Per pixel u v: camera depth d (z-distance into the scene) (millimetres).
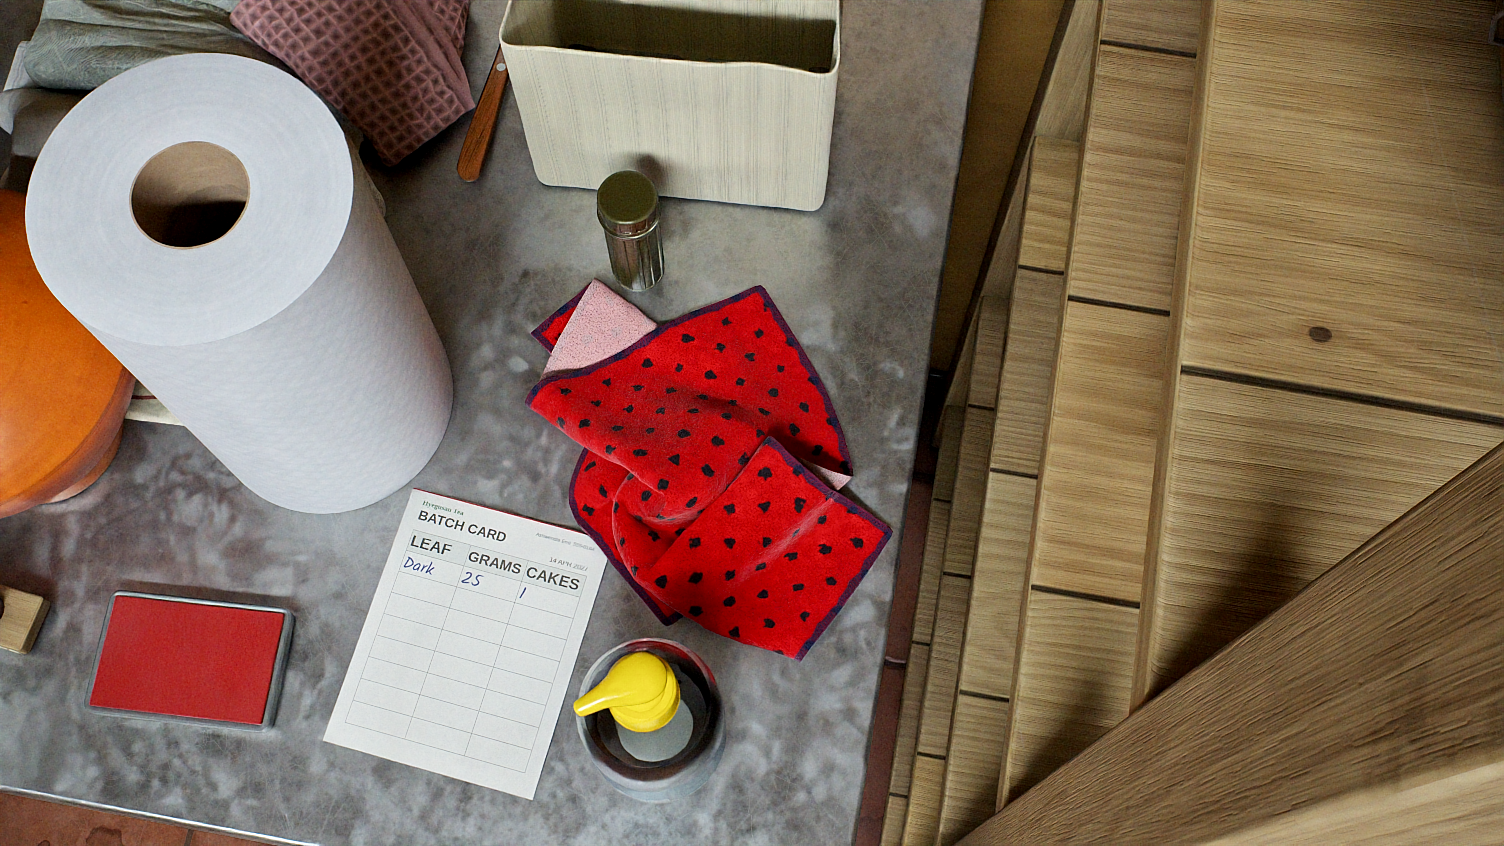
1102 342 736
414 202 872
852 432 827
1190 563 434
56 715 780
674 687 644
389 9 857
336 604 798
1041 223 1044
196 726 778
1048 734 676
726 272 857
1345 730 257
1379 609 251
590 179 860
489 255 861
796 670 786
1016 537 974
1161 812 373
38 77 855
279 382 648
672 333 833
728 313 845
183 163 635
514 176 877
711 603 786
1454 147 476
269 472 748
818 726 777
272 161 621
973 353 1300
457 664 784
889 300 852
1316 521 438
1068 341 736
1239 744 317
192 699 771
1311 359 453
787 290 854
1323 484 441
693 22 879
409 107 859
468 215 869
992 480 986
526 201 872
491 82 887
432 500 812
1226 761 324
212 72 633
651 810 764
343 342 657
